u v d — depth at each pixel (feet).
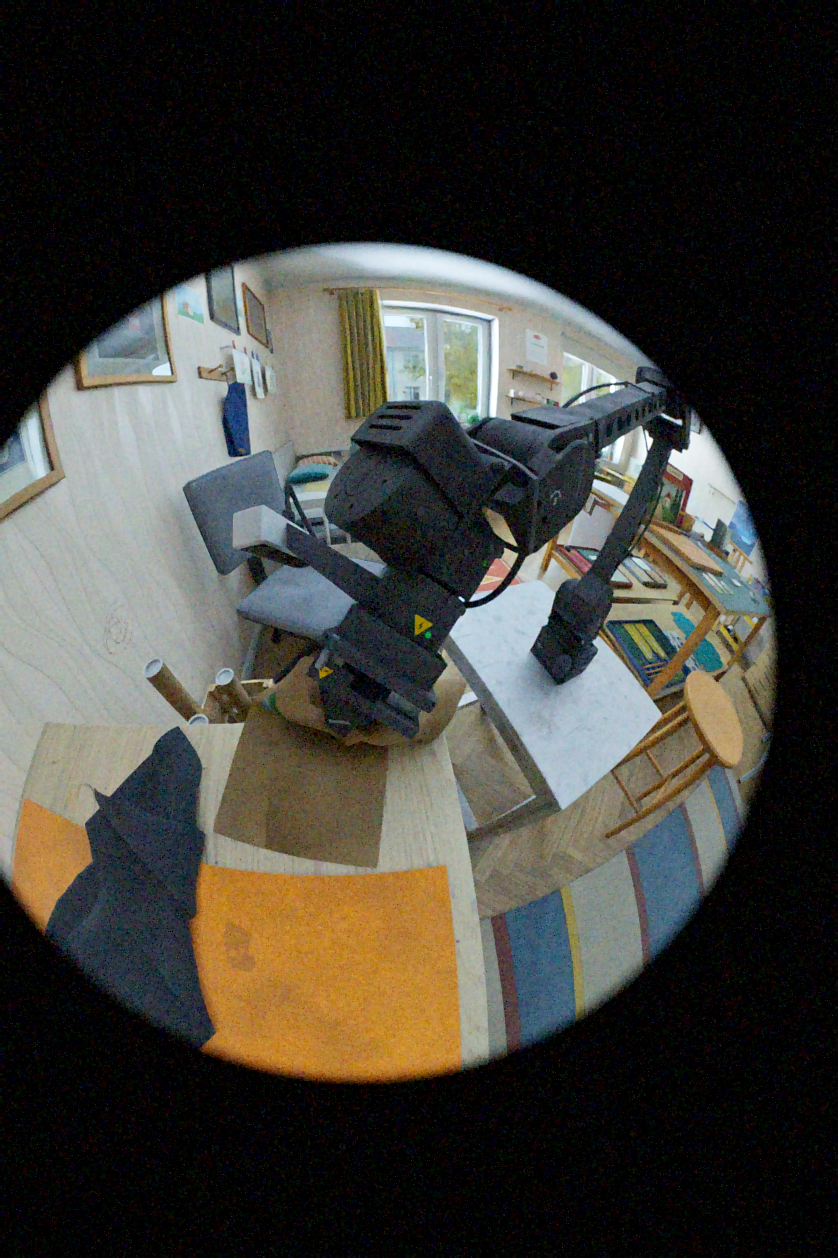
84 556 1.208
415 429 0.280
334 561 0.587
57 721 0.983
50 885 0.383
